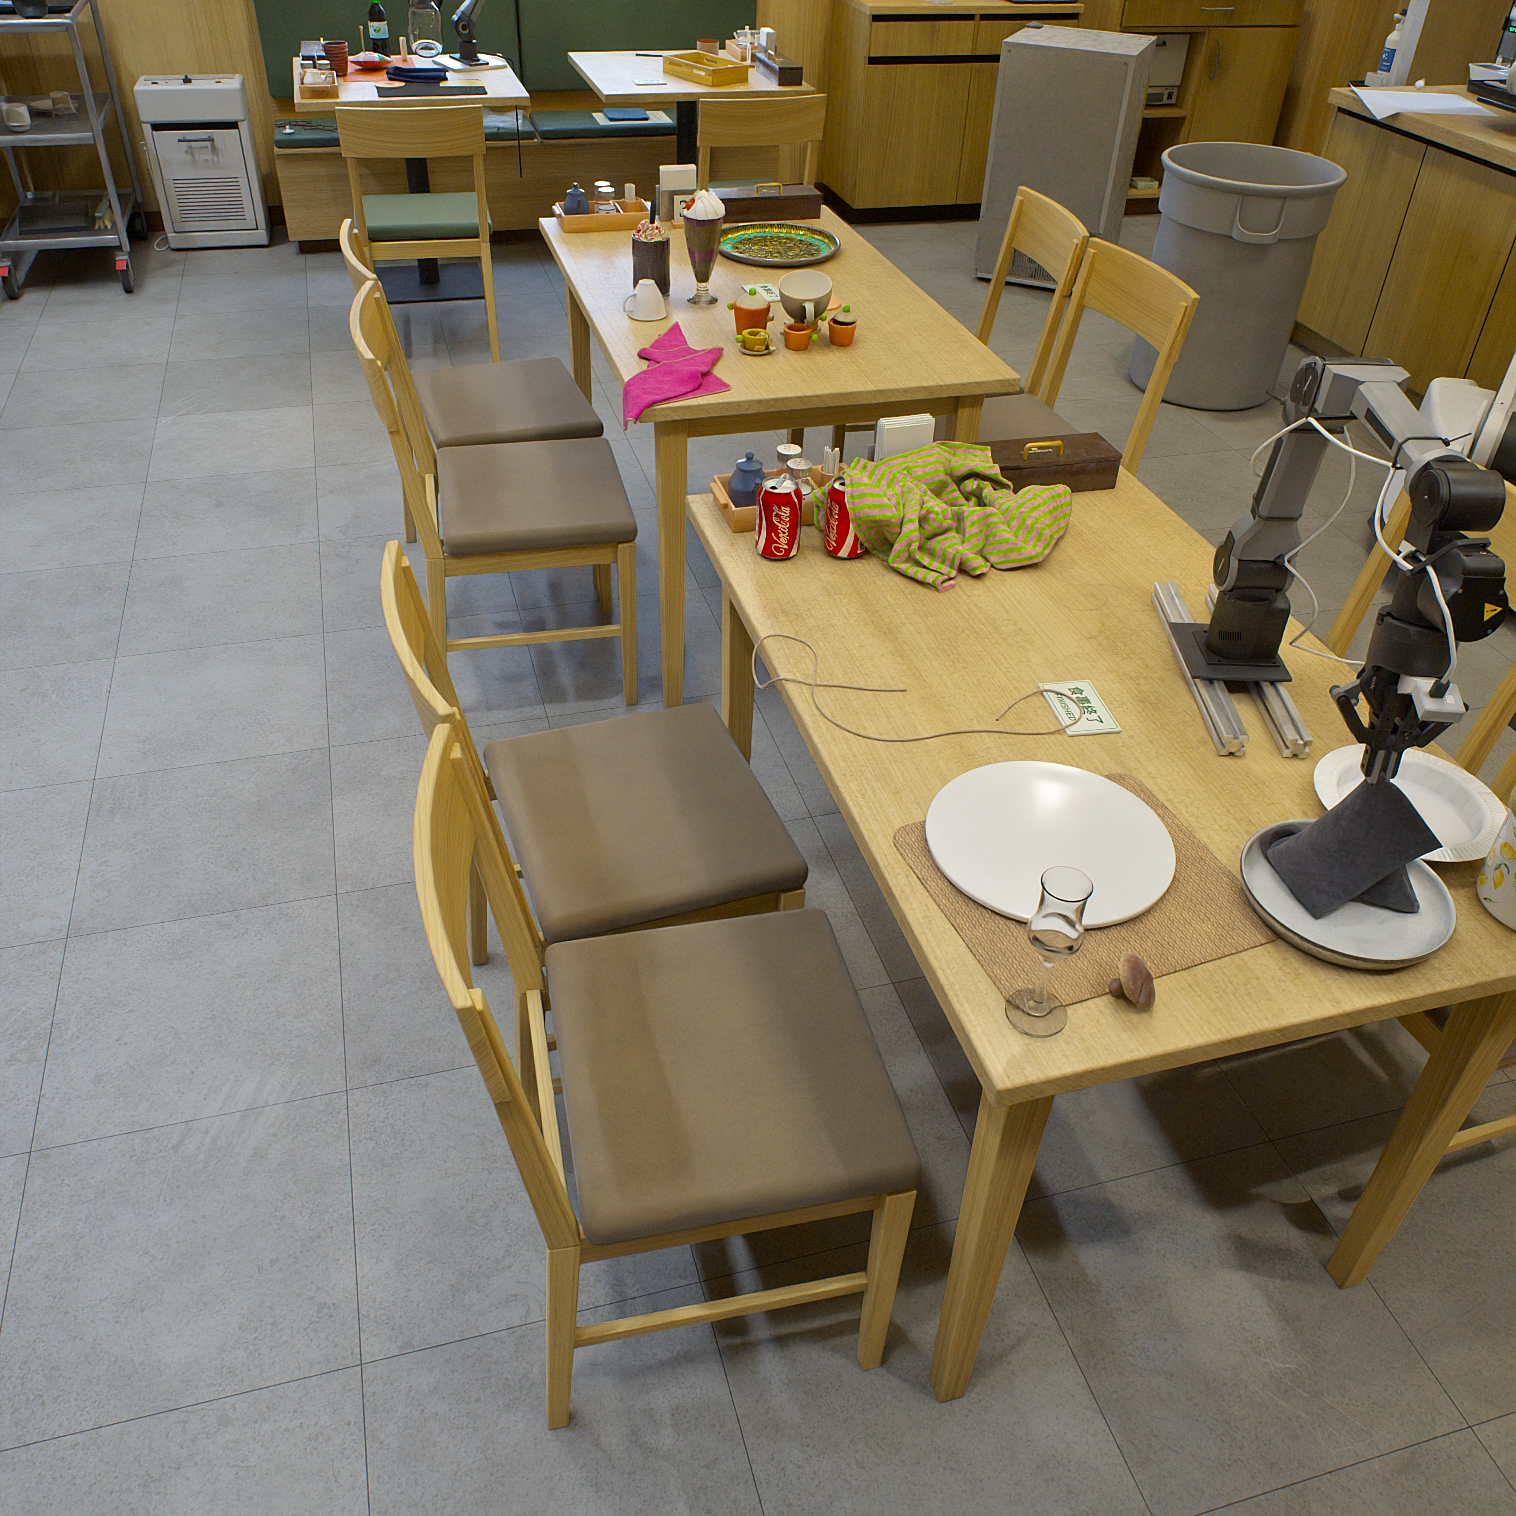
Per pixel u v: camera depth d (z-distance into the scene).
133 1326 1.721
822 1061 1.553
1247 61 5.751
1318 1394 1.702
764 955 1.686
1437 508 1.160
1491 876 1.367
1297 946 1.322
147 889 2.366
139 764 2.648
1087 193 4.895
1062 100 4.754
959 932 1.332
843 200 5.846
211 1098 2.012
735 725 2.270
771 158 5.492
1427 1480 1.619
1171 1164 1.975
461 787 1.467
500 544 2.557
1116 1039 1.231
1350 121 4.303
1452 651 1.145
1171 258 4.096
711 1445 1.626
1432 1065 1.570
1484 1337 1.771
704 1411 1.659
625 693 2.844
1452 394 3.449
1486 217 3.840
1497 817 1.465
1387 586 3.394
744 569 1.907
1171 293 2.788
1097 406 4.269
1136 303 2.909
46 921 2.295
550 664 2.981
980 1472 1.611
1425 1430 1.668
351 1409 1.646
